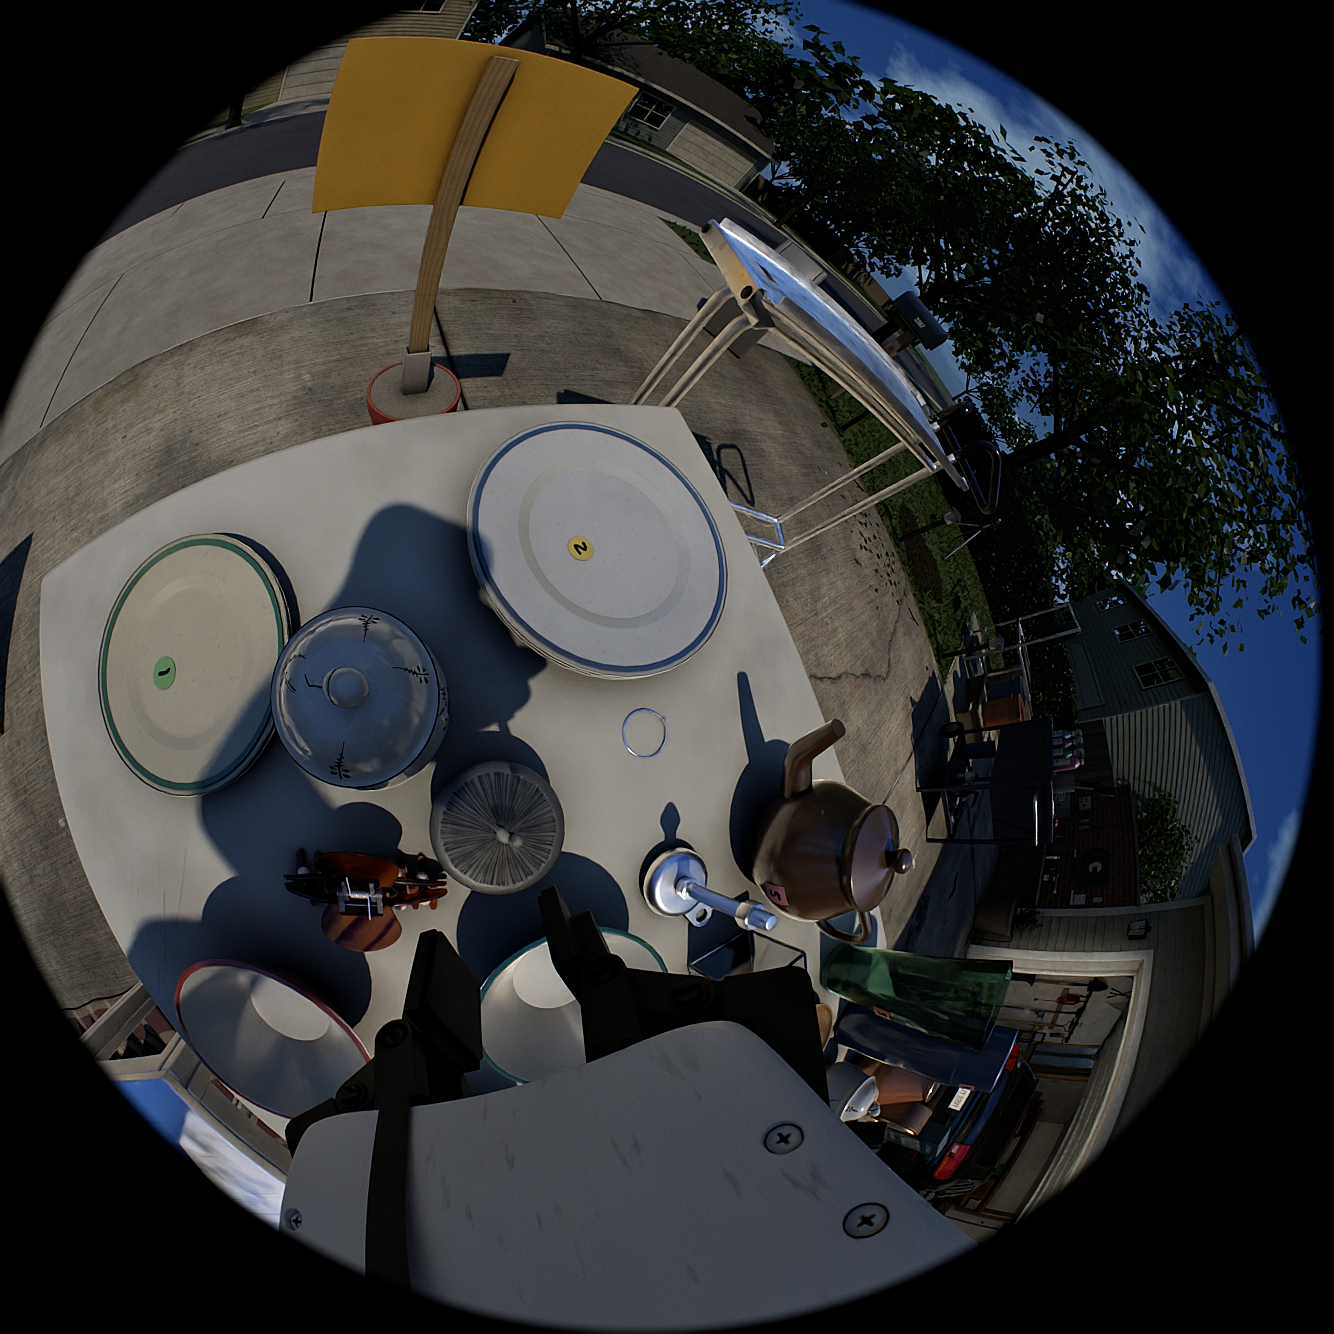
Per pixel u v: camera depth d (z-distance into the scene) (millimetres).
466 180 260
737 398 1927
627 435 339
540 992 209
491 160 246
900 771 1931
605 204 2153
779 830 290
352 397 868
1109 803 2423
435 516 261
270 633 173
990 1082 132
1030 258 1916
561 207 389
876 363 584
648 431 398
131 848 84
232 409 631
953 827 1948
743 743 362
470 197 303
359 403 879
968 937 2461
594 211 1988
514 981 204
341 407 846
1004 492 4058
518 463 276
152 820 103
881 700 1940
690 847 307
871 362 549
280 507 197
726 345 488
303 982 116
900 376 717
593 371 1403
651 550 335
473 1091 157
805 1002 53
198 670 142
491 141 209
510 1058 149
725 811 334
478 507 248
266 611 173
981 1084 140
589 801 275
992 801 1587
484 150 222
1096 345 1689
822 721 435
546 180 320
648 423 402
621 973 70
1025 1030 1856
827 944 368
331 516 218
